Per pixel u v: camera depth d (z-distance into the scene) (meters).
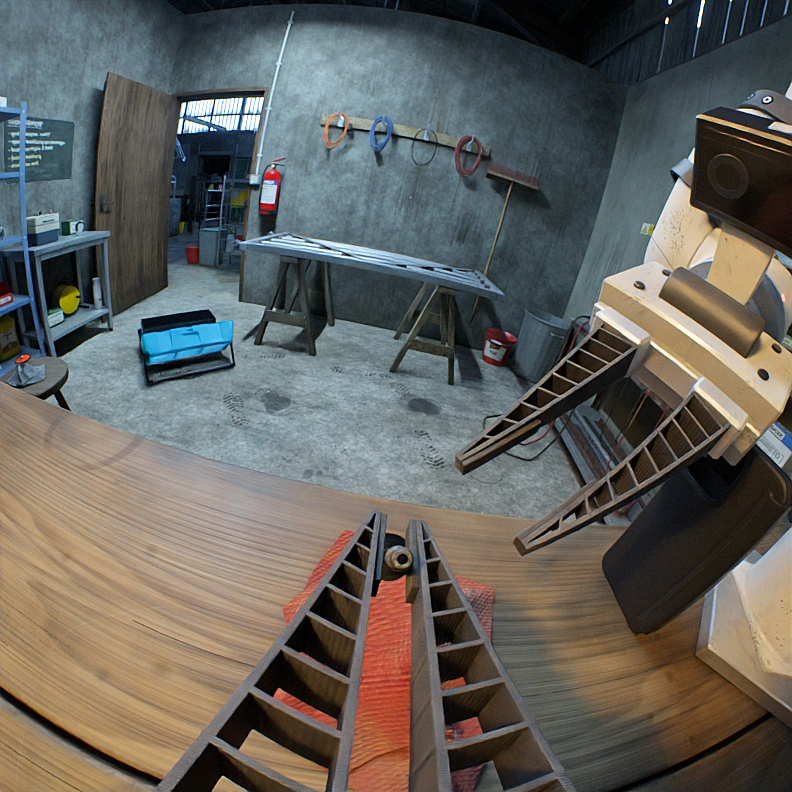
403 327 2.954
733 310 0.095
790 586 0.122
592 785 0.082
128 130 1.672
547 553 0.230
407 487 1.508
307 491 0.242
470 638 0.056
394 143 2.346
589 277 2.593
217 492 0.219
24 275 1.373
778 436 0.622
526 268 2.818
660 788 0.071
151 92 1.680
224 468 0.240
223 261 4.521
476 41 1.795
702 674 0.129
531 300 2.964
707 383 0.097
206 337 1.813
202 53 1.810
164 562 0.161
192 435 1.462
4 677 0.062
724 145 0.069
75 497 0.170
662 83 1.369
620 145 2.053
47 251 1.261
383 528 0.093
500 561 0.219
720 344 0.099
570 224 2.569
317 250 2.171
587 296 2.604
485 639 0.053
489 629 0.167
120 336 2.083
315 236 2.783
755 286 0.091
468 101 2.109
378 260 2.197
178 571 0.160
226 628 0.141
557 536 0.081
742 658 0.120
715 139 0.071
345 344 2.705
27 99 0.824
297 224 2.729
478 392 2.468
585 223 2.545
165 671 0.109
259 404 1.795
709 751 0.085
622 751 0.095
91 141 1.490
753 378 0.084
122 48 1.235
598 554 0.233
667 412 1.070
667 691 0.124
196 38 1.710
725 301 0.098
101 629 0.111
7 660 0.069
